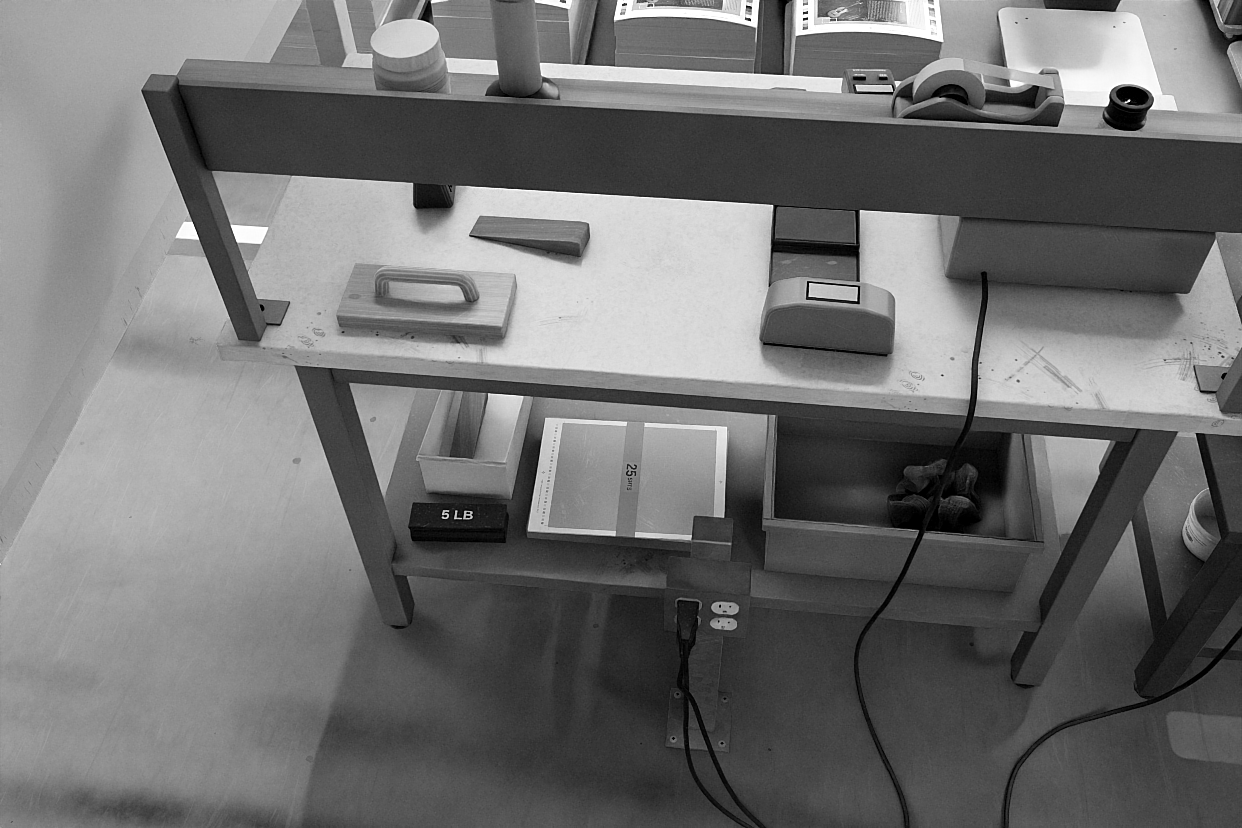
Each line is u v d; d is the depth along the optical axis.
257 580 2.072
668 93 1.202
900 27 2.609
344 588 2.058
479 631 2.000
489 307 1.403
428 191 1.521
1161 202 1.124
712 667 1.709
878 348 1.357
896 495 1.871
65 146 1.143
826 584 1.816
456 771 1.844
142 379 2.377
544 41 2.778
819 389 1.345
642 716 1.897
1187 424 1.320
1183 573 1.852
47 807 1.819
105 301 1.237
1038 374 1.351
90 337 1.225
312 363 1.411
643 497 1.892
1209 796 1.799
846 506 1.903
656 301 1.436
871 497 1.913
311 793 1.826
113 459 2.248
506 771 1.843
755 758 1.849
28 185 1.089
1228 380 1.293
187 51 1.369
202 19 1.399
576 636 1.991
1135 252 1.374
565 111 1.122
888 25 2.611
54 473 2.230
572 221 1.497
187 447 2.264
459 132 1.155
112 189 1.233
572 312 1.426
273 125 1.174
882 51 2.630
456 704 1.916
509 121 1.138
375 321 1.401
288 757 1.863
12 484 1.112
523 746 1.868
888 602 1.710
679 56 2.722
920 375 1.353
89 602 2.049
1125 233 1.356
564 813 1.799
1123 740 1.858
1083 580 1.664
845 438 1.991
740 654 1.964
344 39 1.924
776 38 3.102
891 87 1.587
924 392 1.336
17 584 2.075
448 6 2.734
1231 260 1.766
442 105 1.132
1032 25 2.988
